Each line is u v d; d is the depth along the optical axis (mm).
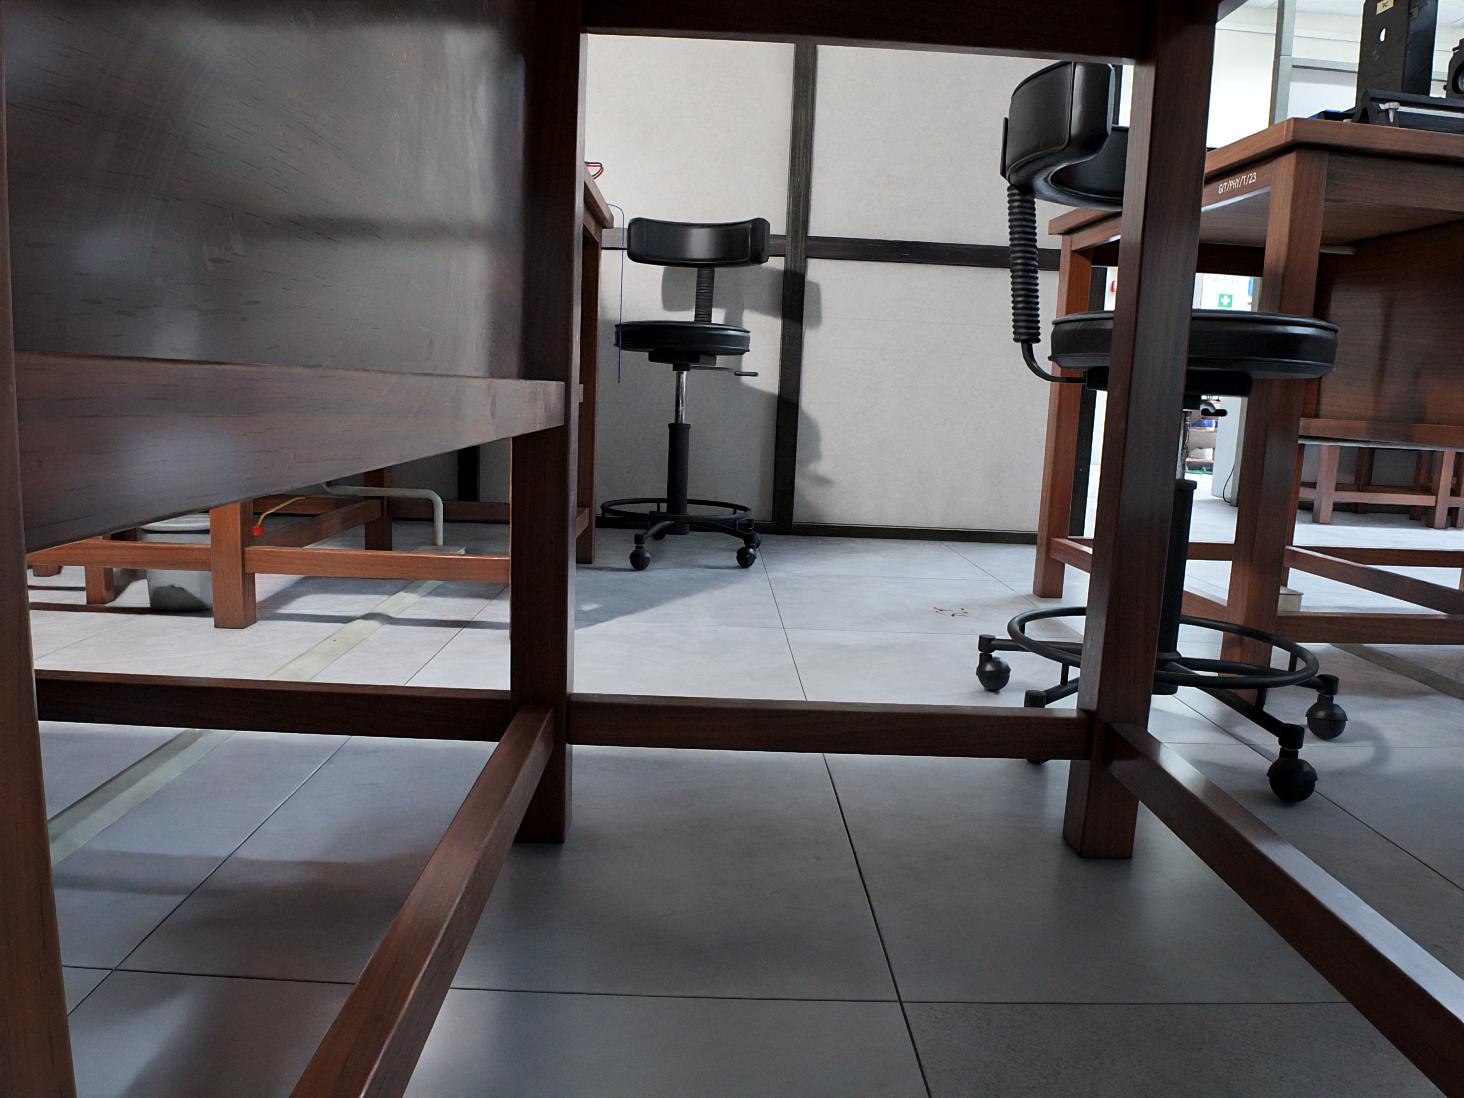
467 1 626
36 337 236
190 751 1146
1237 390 1241
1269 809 1124
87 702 956
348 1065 433
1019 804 1119
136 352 280
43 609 1807
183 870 882
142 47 273
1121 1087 648
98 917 795
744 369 3140
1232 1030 711
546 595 936
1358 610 2329
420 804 1052
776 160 3043
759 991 746
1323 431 2178
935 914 870
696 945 806
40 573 2087
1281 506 1480
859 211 3071
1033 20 889
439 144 581
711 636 1837
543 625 941
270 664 1534
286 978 731
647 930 826
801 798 1114
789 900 886
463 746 1228
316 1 391
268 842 947
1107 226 2024
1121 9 889
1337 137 1374
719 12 884
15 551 176
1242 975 784
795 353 3110
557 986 741
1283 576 2362
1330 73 4565
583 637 1790
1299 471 2323
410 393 436
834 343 3132
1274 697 1577
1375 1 1615
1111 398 957
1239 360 1151
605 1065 654
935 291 3113
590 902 867
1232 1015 730
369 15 452
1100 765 972
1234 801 776
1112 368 956
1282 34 4511
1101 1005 740
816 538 3150
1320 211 1414
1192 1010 736
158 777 1071
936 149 3046
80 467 204
